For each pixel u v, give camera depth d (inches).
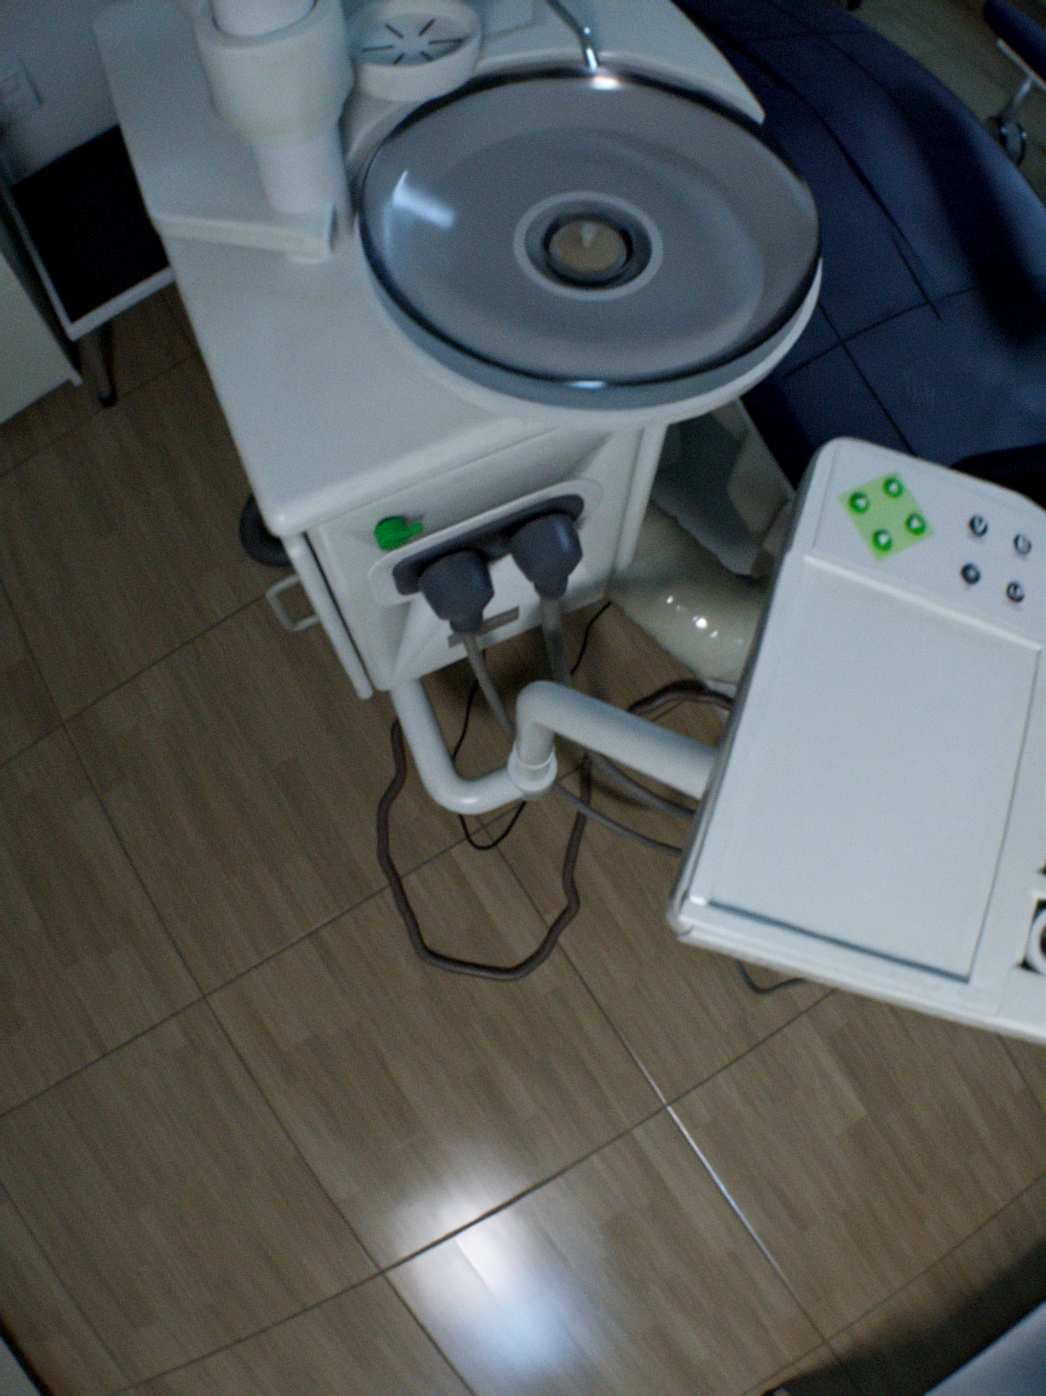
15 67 50.65
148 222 57.58
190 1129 53.51
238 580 61.04
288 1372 50.03
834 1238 52.12
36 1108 53.49
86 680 59.56
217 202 26.31
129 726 58.92
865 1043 54.85
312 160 24.28
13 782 58.06
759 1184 53.00
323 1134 53.63
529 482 31.37
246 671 59.72
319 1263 51.80
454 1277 51.72
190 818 57.69
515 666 59.85
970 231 39.13
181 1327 50.52
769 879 19.61
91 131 61.72
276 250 26.90
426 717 47.73
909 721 20.35
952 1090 54.09
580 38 26.05
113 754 58.52
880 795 20.00
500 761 58.57
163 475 62.73
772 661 20.46
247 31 19.33
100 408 63.99
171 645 60.08
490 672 59.76
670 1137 53.70
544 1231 52.42
